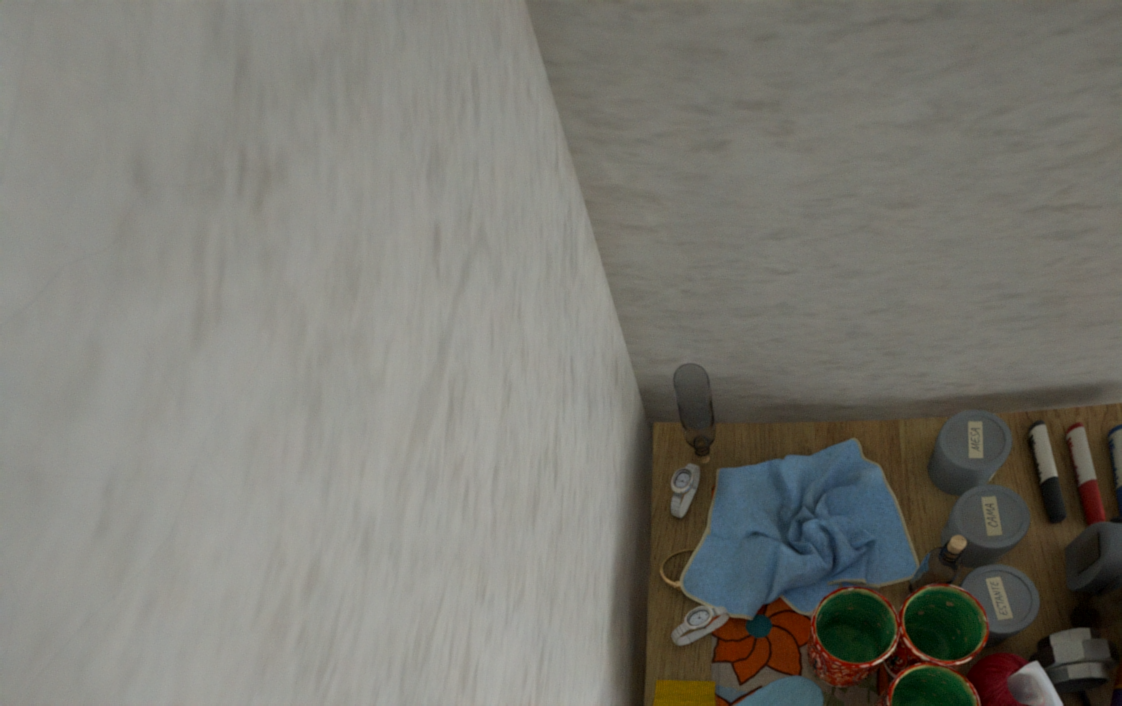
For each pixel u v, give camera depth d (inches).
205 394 5.65
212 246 5.98
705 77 15.84
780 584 20.30
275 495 6.16
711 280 20.15
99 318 5.04
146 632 5.01
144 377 5.23
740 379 23.92
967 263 20.19
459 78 11.16
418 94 9.76
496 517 10.60
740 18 15.06
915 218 18.81
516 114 13.56
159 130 5.77
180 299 5.61
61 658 4.56
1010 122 17.06
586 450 16.37
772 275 20.05
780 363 23.26
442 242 9.79
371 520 7.40
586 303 17.46
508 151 12.87
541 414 13.16
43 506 4.56
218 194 6.14
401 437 8.13
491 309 11.19
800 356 22.99
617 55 15.55
